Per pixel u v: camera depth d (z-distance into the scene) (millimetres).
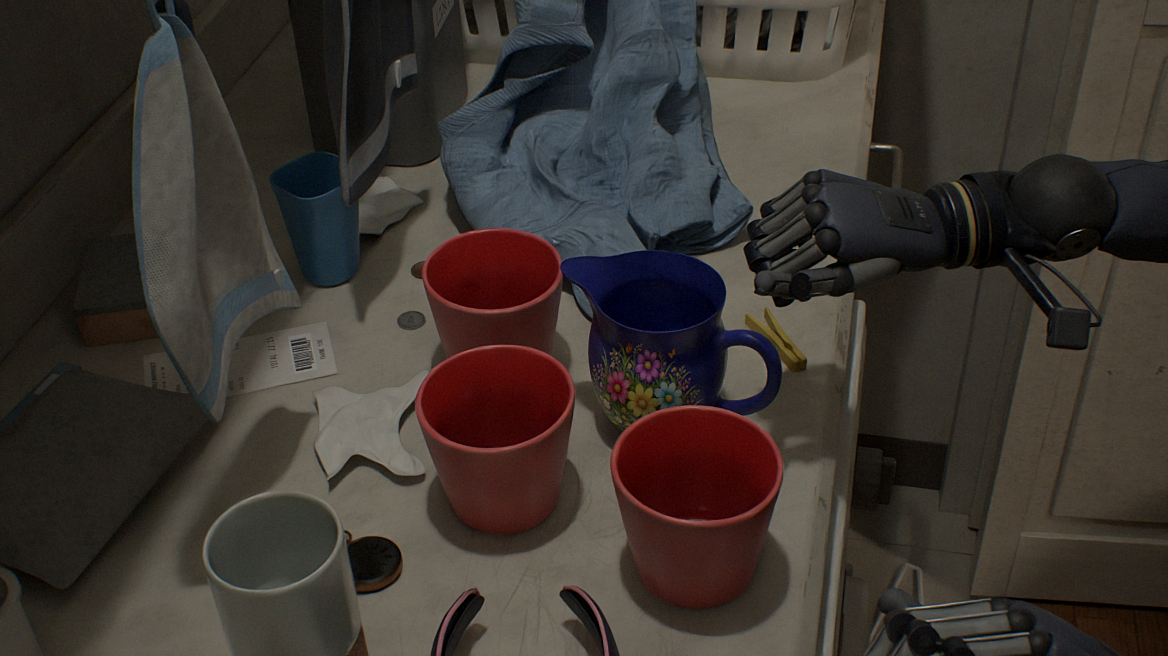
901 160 1418
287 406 1066
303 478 1003
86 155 1212
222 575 802
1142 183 934
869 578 2069
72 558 914
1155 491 1853
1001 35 1719
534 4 1191
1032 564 1964
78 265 1218
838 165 1300
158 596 921
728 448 902
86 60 1232
